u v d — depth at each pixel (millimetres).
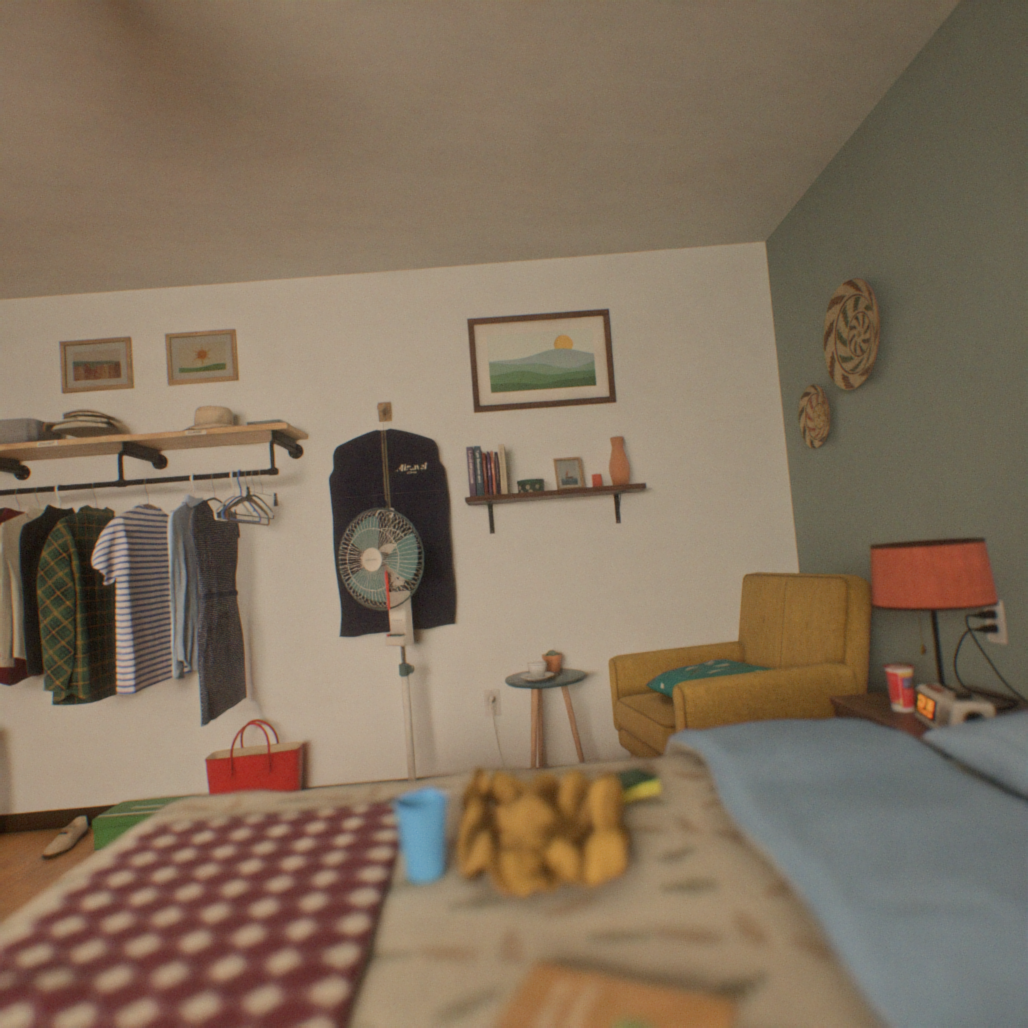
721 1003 580
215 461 3055
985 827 799
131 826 2677
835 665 2291
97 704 2994
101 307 3092
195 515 2531
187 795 2973
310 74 1834
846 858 757
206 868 951
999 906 632
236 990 669
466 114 2049
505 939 740
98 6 1572
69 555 2492
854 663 2296
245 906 834
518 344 3083
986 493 1808
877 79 2050
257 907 828
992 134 1691
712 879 824
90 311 3091
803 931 710
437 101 1981
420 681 3005
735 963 666
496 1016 609
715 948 693
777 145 2352
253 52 1742
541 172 2395
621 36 1788
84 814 2956
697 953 686
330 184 2365
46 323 3087
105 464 3052
